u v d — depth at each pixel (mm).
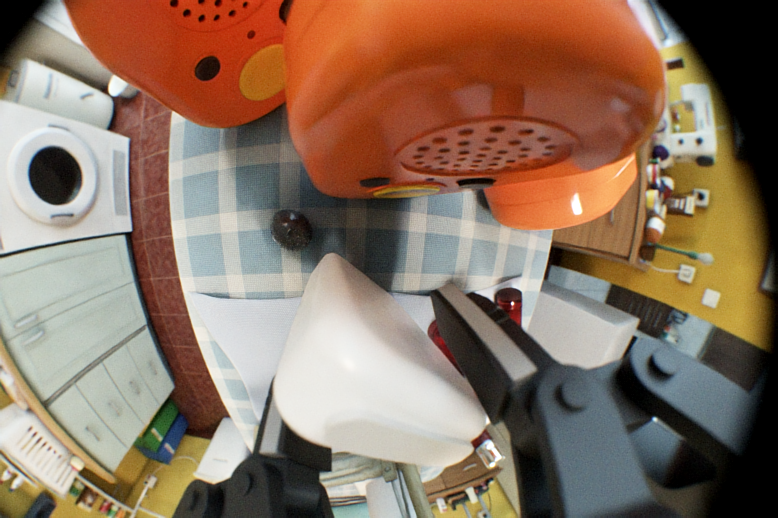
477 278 150
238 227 117
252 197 111
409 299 148
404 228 129
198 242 116
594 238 538
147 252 837
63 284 359
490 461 142
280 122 94
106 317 604
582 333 439
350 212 122
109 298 628
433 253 138
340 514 324
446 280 147
